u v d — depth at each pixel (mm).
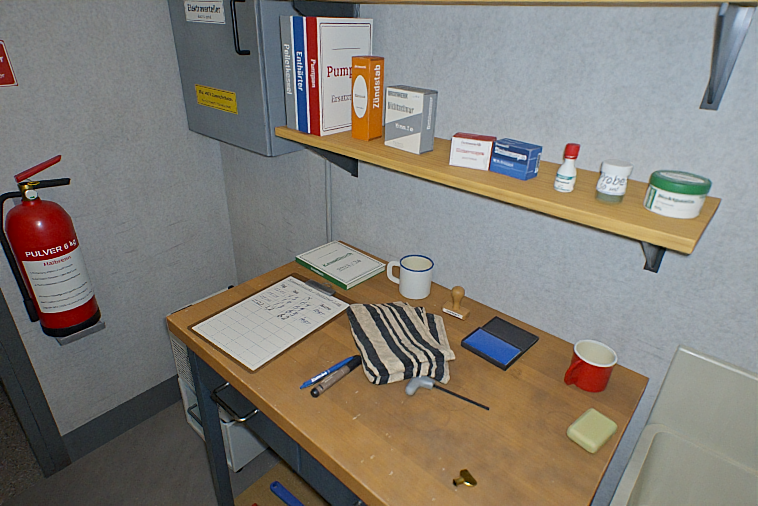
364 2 955
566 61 824
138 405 1817
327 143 991
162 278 1716
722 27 544
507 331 1021
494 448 747
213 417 1185
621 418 813
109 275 1564
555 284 982
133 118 1460
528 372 910
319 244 1502
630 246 855
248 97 1251
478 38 917
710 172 738
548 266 979
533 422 798
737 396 802
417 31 1003
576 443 762
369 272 1207
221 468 1271
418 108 882
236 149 1647
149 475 1648
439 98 1021
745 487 829
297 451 865
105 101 1386
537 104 882
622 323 913
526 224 981
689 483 890
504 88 915
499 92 925
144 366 1780
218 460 1252
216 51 1279
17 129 1251
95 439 1725
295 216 1540
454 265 1150
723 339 804
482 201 1034
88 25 1296
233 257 1932
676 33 709
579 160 865
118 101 1413
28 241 1218
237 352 930
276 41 1184
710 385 825
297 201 1505
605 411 826
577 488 689
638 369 923
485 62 924
